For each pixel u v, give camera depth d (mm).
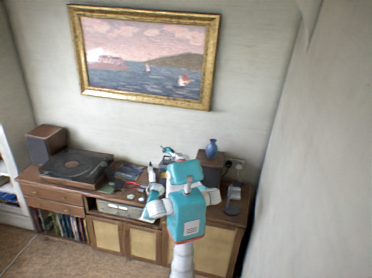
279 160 1373
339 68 702
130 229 2219
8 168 2395
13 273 2374
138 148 2383
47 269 2415
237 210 1996
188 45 1818
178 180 1374
